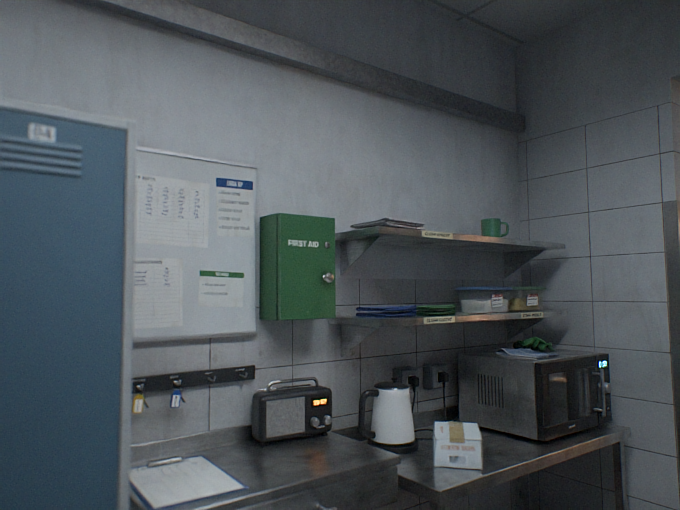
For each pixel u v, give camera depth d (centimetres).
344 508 138.7
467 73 248.7
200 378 159.5
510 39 265.1
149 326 151.2
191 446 156.6
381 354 205.7
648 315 217.5
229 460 148.6
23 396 94.5
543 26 252.7
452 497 149.0
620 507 211.8
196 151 164.9
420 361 218.3
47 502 95.8
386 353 207.2
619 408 225.3
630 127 226.0
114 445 103.0
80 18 147.1
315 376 186.4
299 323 183.8
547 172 255.6
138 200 151.5
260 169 178.3
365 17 211.6
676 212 210.7
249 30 173.4
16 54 137.2
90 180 103.4
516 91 271.2
